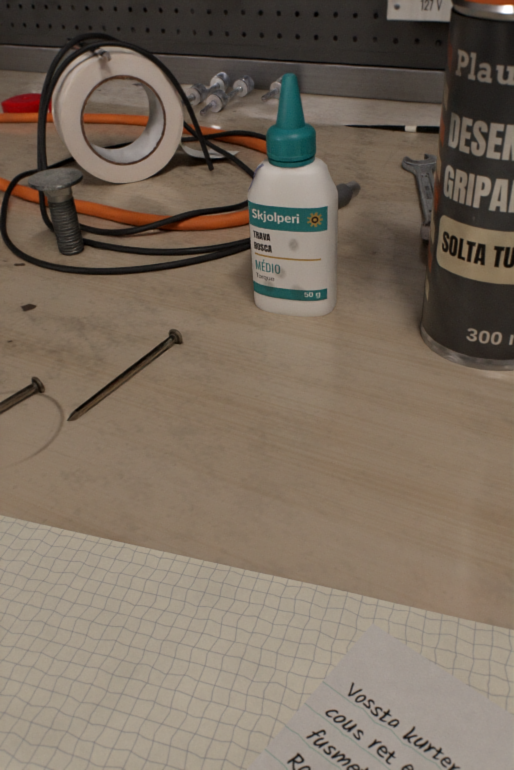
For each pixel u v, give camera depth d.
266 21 0.701
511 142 0.265
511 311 0.305
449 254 0.306
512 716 0.193
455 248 0.302
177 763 0.188
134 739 0.194
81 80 0.494
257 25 0.708
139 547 0.250
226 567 0.241
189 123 0.666
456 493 0.263
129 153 0.554
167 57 0.781
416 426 0.295
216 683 0.206
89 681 0.209
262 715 0.197
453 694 0.199
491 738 0.189
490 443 0.284
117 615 0.228
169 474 0.280
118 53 0.497
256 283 0.371
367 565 0.239
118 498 0.271
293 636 0.217
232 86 0.762
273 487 0.271
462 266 0.303
